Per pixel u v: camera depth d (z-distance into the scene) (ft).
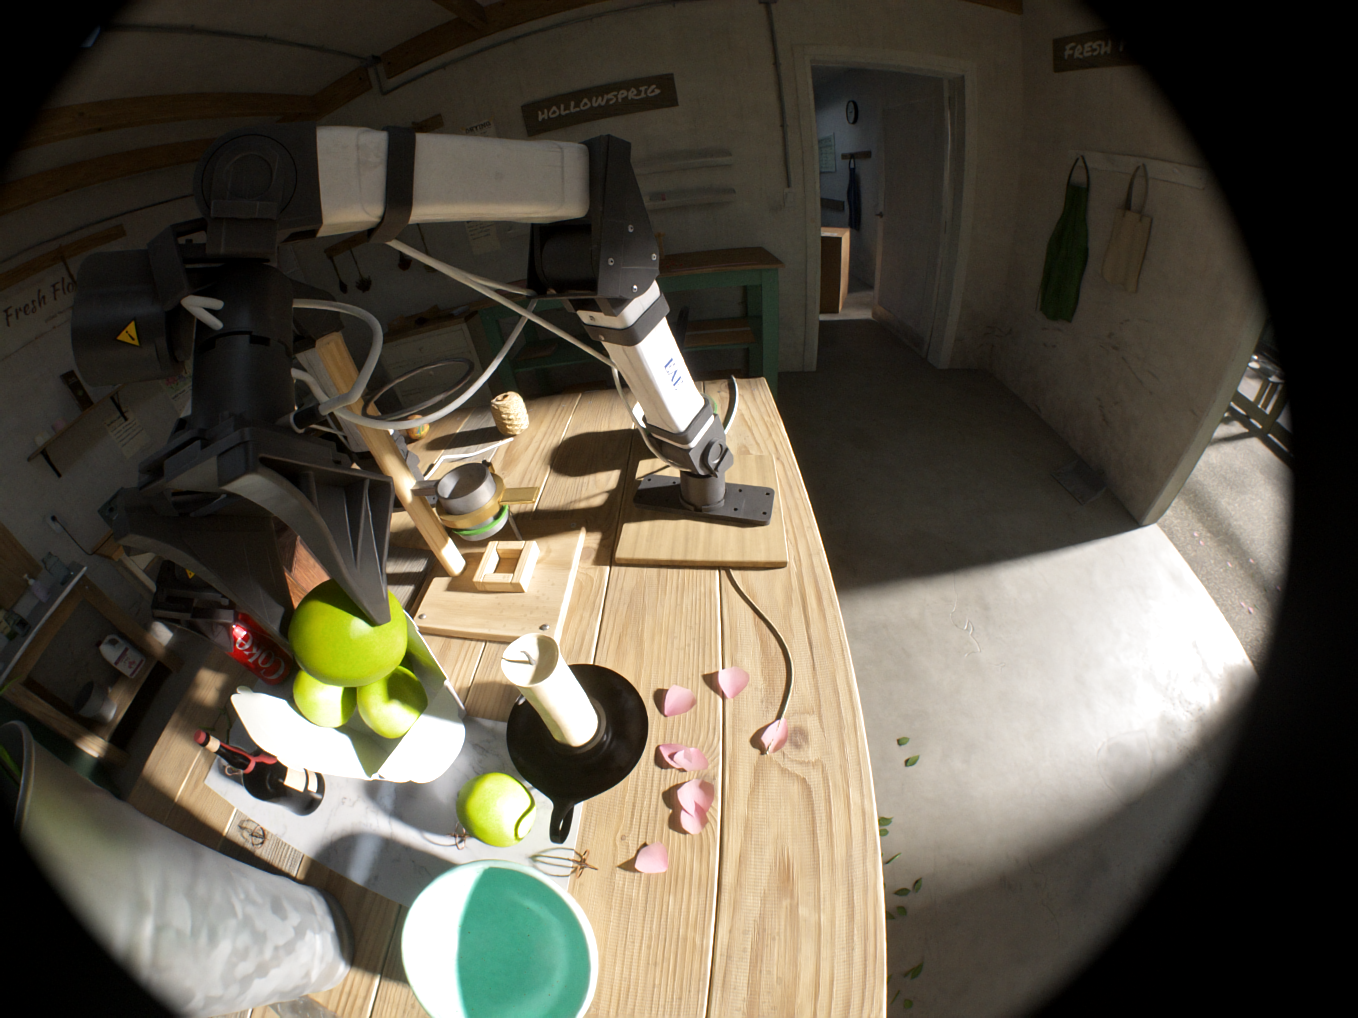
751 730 1.137
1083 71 2.180
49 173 2.049
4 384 2.595
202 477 0.404
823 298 11.609
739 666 1.320
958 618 3.765
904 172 7.071
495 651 1.549
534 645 0.890
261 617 0.590
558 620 1.552
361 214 0.573
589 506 2.129
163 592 1.011
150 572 5.525
